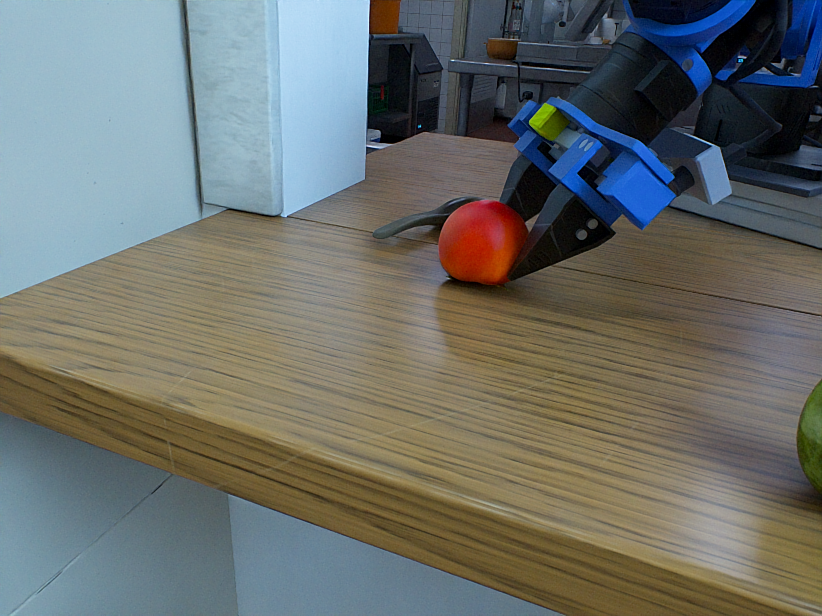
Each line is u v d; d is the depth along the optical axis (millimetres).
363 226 486
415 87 5179
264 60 442
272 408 260
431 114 5634
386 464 232
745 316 372
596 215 333
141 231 470
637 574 202
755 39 333
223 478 263
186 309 339
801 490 232
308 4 472
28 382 290
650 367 310
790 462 247
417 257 431
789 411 280
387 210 529
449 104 5776
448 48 5607
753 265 455
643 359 317
